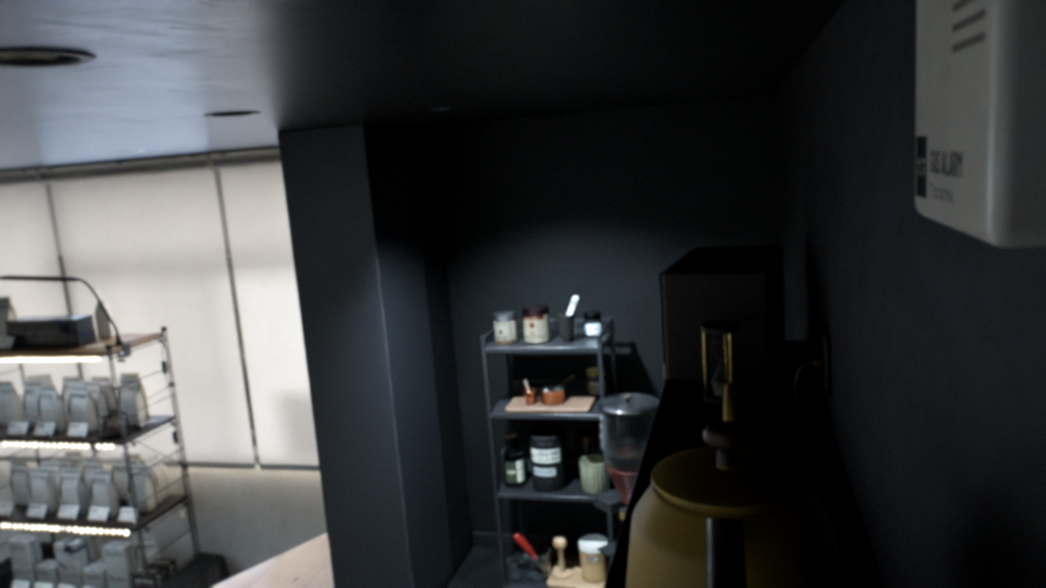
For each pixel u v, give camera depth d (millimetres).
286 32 665
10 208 3799
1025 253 285
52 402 3550
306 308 2265
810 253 1172
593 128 2480
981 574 351
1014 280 297
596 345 2253
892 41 514
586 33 802
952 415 392
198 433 3757
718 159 2401
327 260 2220
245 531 3877
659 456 904
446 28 707
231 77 935
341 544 2380
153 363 3750
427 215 2536
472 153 2595
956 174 226
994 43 191
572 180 2527
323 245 2215
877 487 627
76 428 3491
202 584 3648
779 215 2070
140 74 851
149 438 3836
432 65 967
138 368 3778
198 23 599
